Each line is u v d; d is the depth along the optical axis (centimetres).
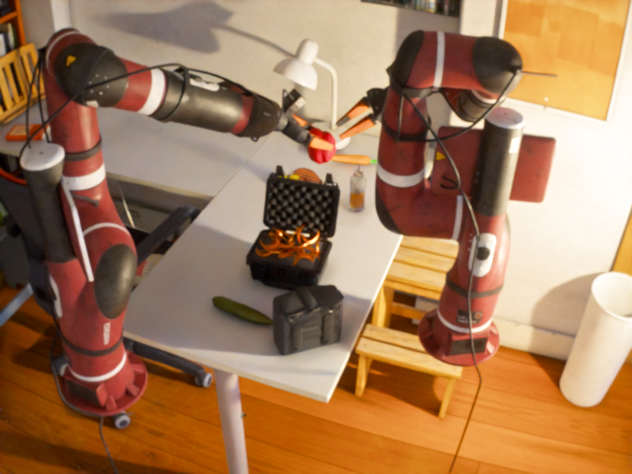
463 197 127.3
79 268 118.9
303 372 147.1
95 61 101.7
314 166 219.5
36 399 226.5
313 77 206.4
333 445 214.9
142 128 242.4
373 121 159.2
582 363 214.1
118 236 126.4
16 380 233.3
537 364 242.8
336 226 174.3
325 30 222.4
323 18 219.9
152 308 163.5
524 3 173.7
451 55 109.2
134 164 220.8
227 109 122.3
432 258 217.6
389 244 185.5
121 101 108.0
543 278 227.9
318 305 144.7
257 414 225.7
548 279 227.3
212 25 237.8
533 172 127.3
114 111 255.0
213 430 219.5
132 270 125.2
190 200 295.0
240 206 200.3
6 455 204.3
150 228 291.6
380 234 189.2
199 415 224.7
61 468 202.4
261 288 170.2
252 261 167.8
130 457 208.5
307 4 218.9
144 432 217.5
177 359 229.5
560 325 236.8
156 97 111.3
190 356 151.8
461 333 146.2
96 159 129.1
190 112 117.2
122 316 127.2
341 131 233.3
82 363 129.4
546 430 216.2
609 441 209.3
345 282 172.3
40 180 105.0
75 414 222.2
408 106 117.8
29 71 260.2
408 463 208.2
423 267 214.9
